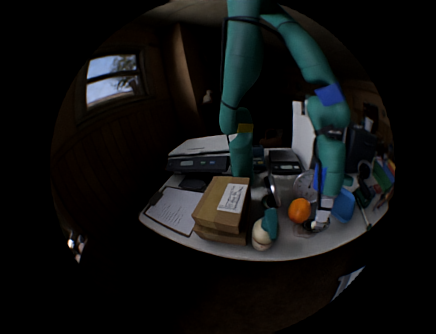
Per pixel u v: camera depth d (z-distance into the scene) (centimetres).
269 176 30.4
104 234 33.5
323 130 12.8
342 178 12.1
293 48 6.9
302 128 45.1
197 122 127.5
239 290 44.3
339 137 31.3
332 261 29.8
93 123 30.9
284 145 236.3
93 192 34.4
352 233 11.0
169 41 58.3
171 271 62.0
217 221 22.6
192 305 30.5
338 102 8.0
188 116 125.1
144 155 85.8
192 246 28.1
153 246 78.1
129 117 64.4
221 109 30.1
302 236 22.3
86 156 29.5
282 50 133.0
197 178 57.1
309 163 41.5
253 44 10.3
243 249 25.0
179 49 69.1
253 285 46.2
